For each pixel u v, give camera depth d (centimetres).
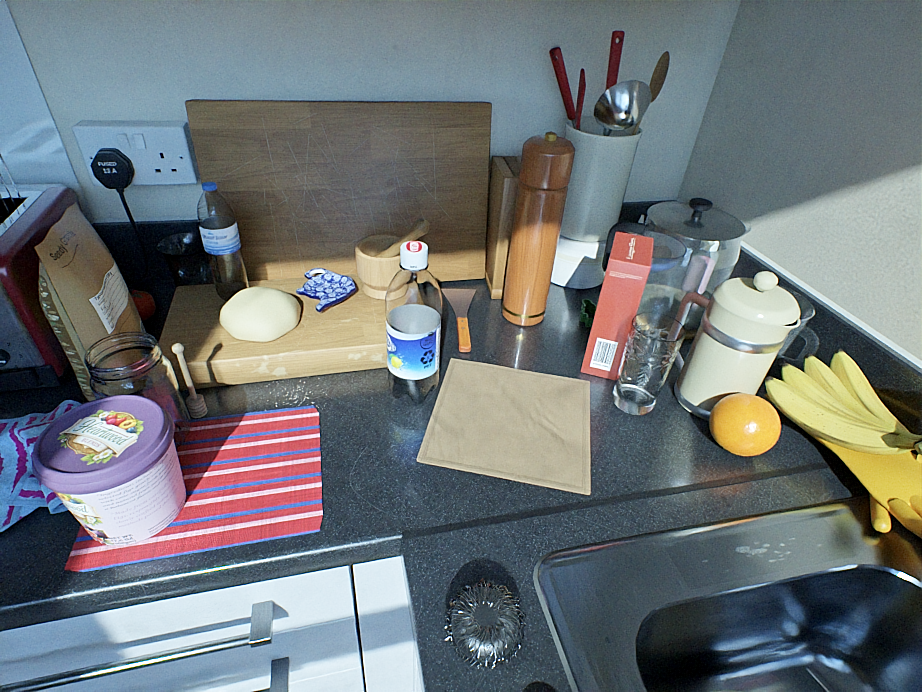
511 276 84.6
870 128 71.0
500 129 93.6
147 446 49.0
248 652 66.7
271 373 73.6
